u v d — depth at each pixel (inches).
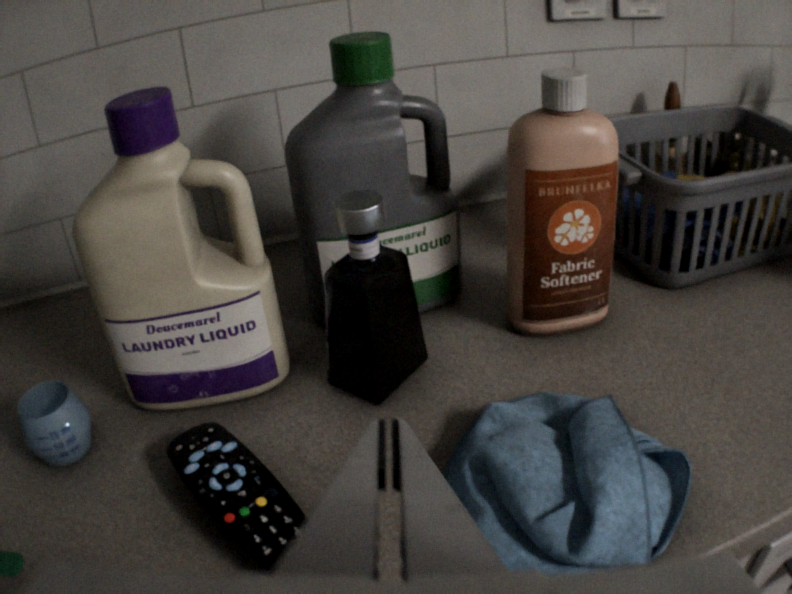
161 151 20.05
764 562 20.23
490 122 34.57
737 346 24.38
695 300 27.26
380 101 23.54
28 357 28.08
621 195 28.54
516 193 23.43
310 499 20.46
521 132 22.34
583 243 24.02
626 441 18.87
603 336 25.89
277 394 24.82
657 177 25.04
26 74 26.92
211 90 30.05
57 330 29.76
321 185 24.24
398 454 6.80
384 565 18.15
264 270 23.33
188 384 23.67
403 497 5.62
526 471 18.77
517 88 33.91
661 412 21.99
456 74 32.73
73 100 28.32
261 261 23.37
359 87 23.40
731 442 20.29
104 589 3.20
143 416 24.27
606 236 24.18
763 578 21.18
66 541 19.20
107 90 28.59
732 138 35.64
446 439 22.17
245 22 28.78
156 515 20.15
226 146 31.69
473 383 24.39
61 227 31.32
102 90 28.51
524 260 24.48
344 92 23.71
